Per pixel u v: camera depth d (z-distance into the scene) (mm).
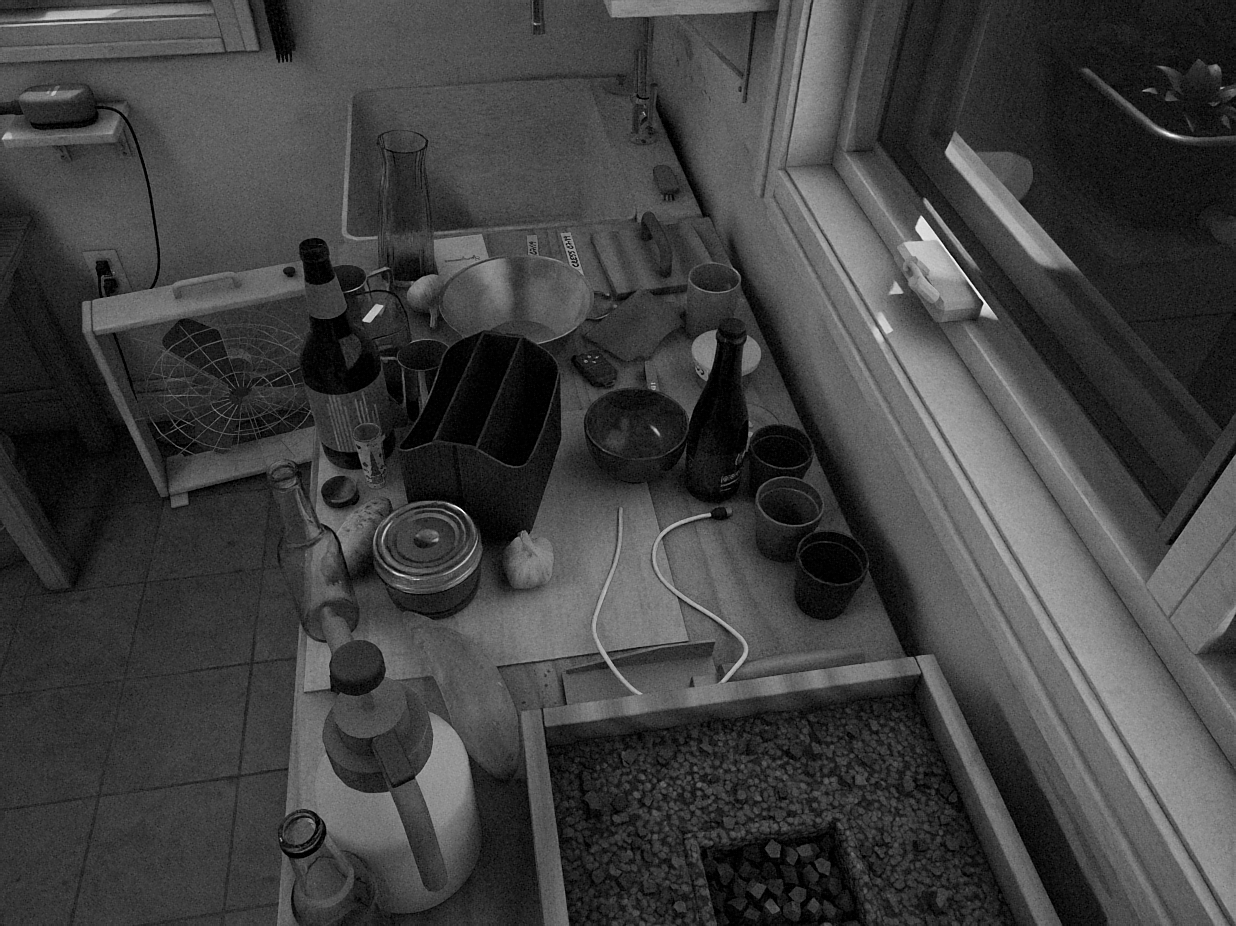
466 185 2074
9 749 1817
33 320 2084
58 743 1828
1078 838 740
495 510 976
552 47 1964
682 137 1779
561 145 2050
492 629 956
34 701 1889
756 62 1310
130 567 2128
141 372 2361
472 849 765
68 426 2422
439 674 874
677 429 1105
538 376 1080
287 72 1911
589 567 1014
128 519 2226
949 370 948
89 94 1804
